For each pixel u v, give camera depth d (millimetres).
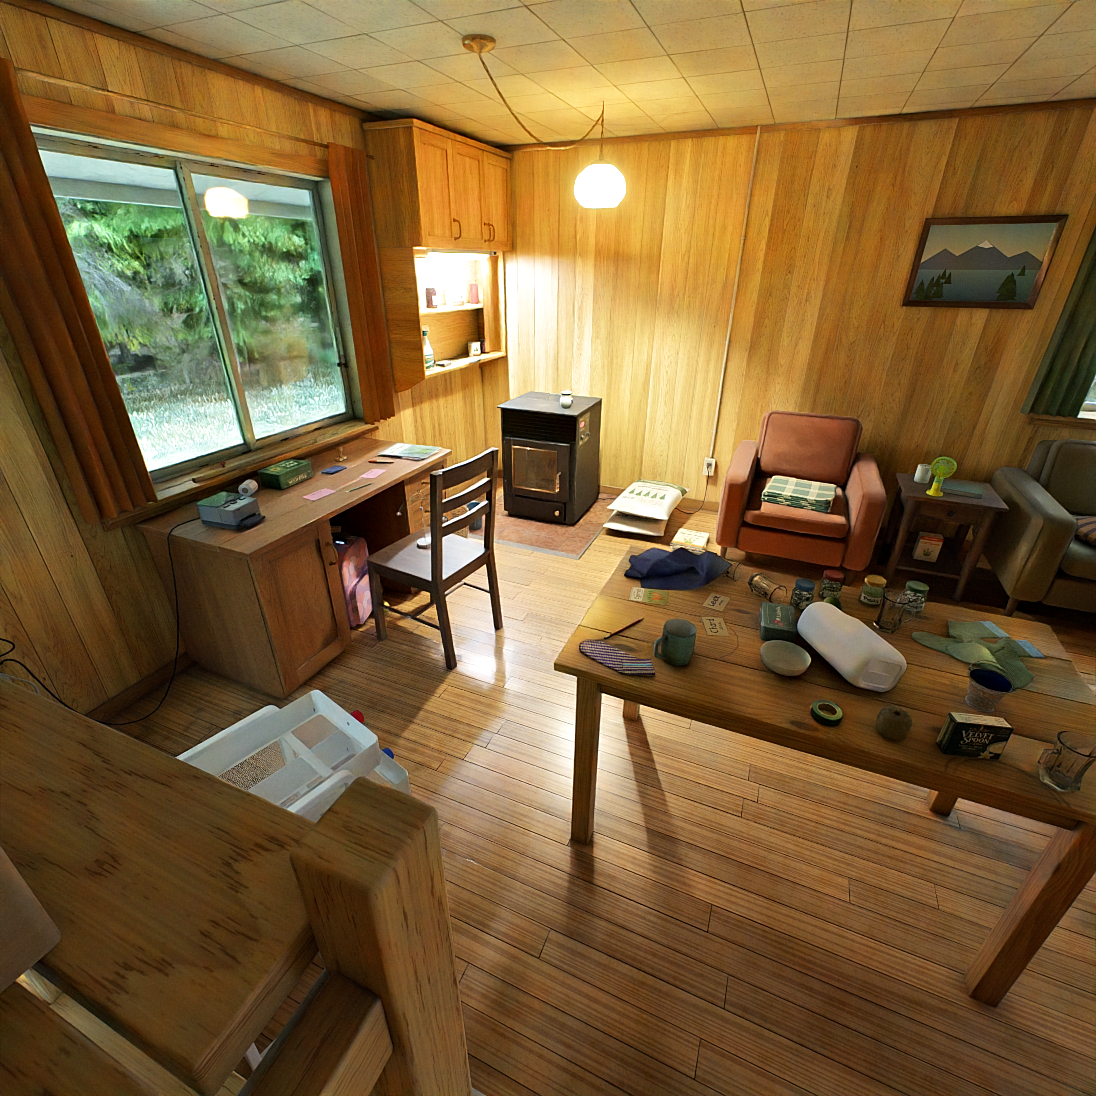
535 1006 1397
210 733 2198
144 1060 520
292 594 2243
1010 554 2892
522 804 1915
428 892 196
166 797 239
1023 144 2770
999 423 3279
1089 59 2127
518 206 3835
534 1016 1378
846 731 1235
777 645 1460
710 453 4004
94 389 1938
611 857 1746
